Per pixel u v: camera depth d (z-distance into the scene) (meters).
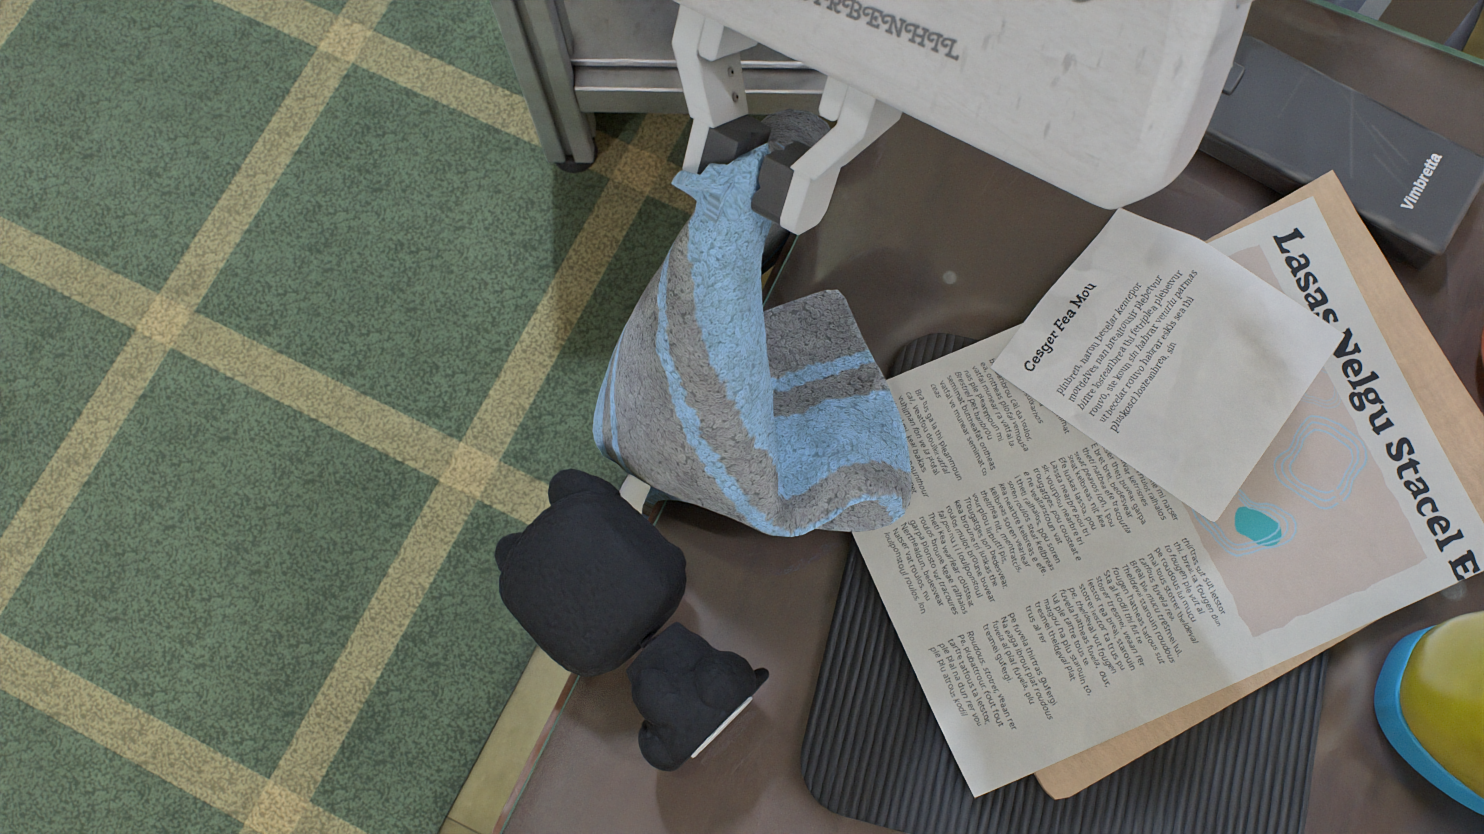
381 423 1.117
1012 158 0.306
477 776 1.039
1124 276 0.508
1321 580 0.475
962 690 0.467
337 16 1.227
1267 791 0.460
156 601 1.080
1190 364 0.497
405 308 1.145
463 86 1.203
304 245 1.164
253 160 1.189
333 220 1.170
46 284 1.161
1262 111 0.515
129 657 1.068
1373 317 0.498
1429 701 0.428
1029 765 0.457
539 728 1.047
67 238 1.172
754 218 0.365
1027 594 0.476
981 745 0.460
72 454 1.117
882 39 0.310
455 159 1.183
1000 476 0.488
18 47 1.227
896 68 0.311
